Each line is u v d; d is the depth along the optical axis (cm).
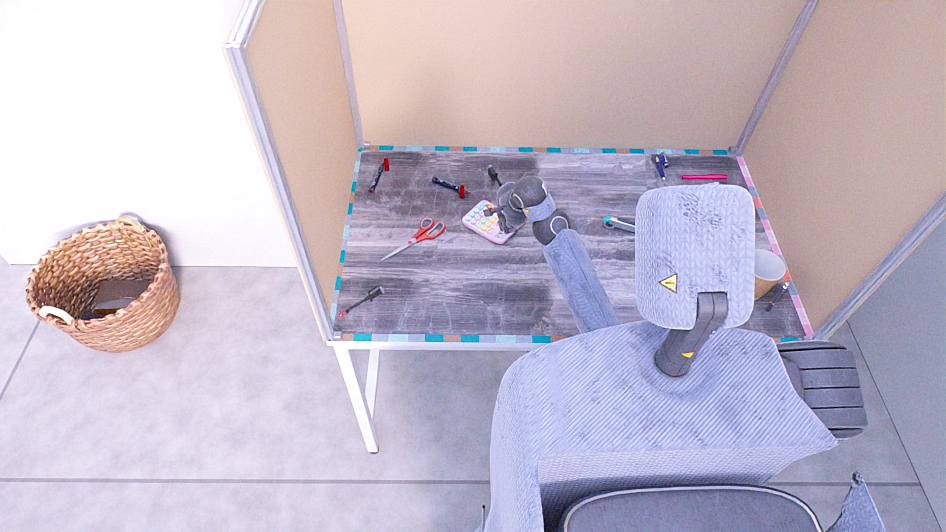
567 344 71.7
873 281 128.1
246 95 90.4
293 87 117.9
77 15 170.1
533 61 168.0
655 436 64.8
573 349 71.2
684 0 153.8
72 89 190.0
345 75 169.5
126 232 238.0
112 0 166.5
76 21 171.5
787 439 64.9
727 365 70.1
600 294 134.5
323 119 143.6
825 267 147.6
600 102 179.1
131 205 232.6
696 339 63.4
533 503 62.7
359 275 160.9
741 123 185.3
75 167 216.7
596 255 166.3
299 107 122.4
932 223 113.3
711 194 59.7
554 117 183.6
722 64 168.7
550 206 133.8
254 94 90.3
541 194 133.2
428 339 149.3
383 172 184.9
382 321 152.2
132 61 181.9
